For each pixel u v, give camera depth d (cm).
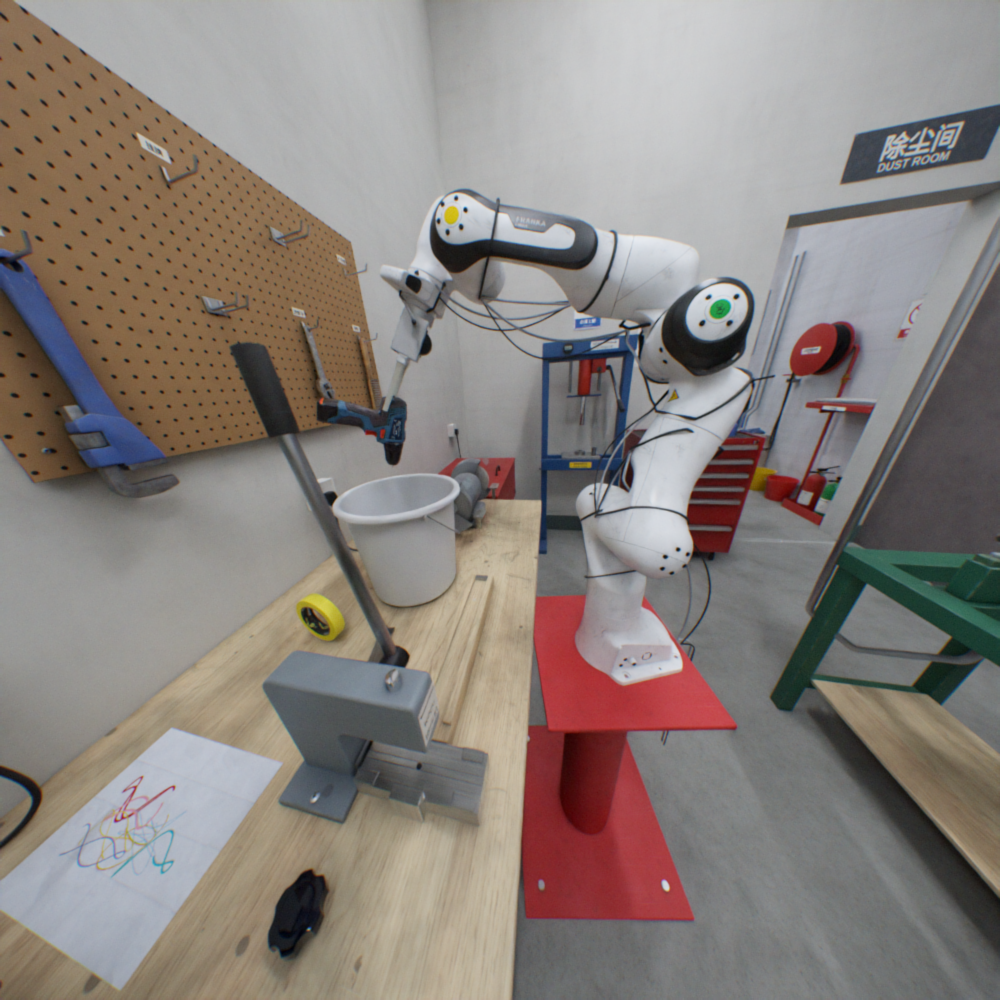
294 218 74.9
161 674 52.4
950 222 184.4
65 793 38.6
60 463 39.6
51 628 40.6
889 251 217.4
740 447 166.8
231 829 34.3
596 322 197.2
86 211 41.4
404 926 27.4
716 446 42.8
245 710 47.6
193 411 54.4
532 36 152.6
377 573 63.2
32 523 38.9
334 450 93.9
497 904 28.2
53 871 32.1
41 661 39.8
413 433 149.0
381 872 30.5
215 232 57.3
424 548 61.4
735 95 146.5
